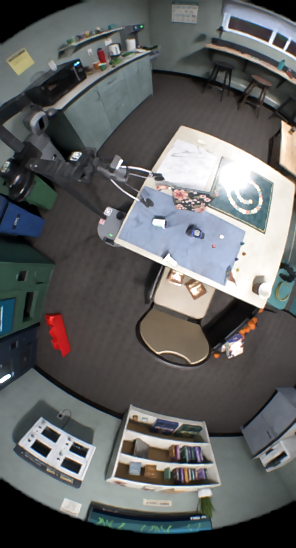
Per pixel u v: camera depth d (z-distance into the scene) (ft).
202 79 5.187
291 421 2.580
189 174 2.586
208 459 2.506
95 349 4.863
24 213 3.758
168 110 5.218
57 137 3.687
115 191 5.059
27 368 3.965
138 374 4.827
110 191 5.060
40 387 3.813
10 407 1.898
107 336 4.883
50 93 1.718
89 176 1.464
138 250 2.548
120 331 4.891
